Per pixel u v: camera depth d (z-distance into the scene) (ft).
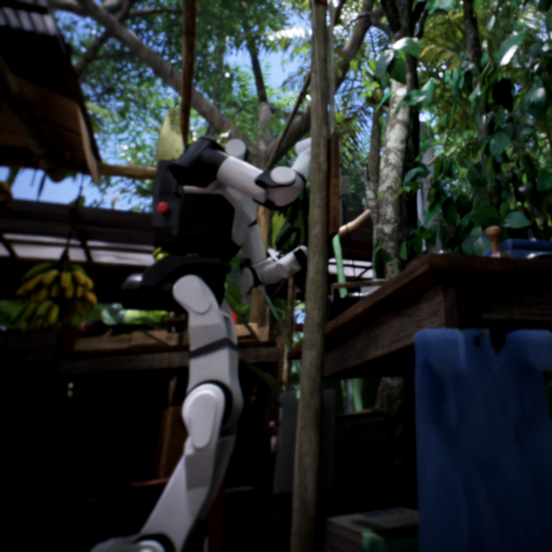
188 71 8.150
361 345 4.718
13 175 29.299
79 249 18.465
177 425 7.121
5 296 23.242
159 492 6.740
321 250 4.933
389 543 4.272
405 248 10.631
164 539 5.130
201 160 5.865
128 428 9.965
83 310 10.584
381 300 3.808
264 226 12.311
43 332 7.812
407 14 13.499
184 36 7.350
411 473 6.445
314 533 4.140
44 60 8.662
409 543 4.308
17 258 18.543
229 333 6.122
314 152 5.309
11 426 9.439
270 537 7.209
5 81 8.159
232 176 5.824
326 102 5.580
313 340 4.616
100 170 11.586
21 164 11.144
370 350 4.487
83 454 9.974
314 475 4.259
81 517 7.452
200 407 5.417
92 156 10.942
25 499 7.255
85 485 9.858
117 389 9.563
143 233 16.341
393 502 7.080
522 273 3.309
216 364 5.710
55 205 15.115
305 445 4.312
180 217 6.127
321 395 4.506
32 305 10.100
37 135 9.855
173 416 7.131
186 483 5.299
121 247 17.900
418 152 12.882
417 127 13.106
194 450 5.308
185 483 5.321
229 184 5.871
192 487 5.303
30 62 8.773
